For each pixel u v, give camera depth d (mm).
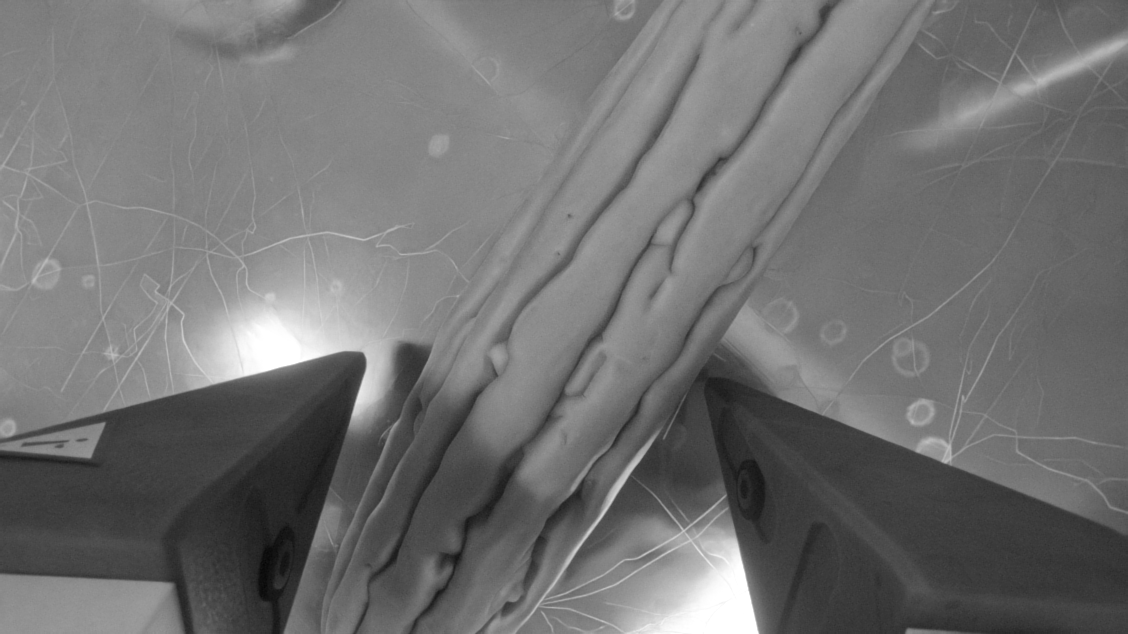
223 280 125
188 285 126
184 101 125
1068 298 115
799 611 72
